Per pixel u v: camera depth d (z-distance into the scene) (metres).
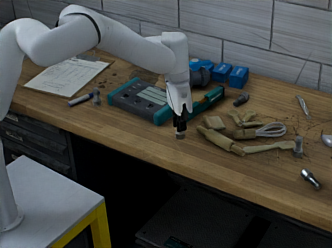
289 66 1.954
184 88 1.565
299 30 1.858
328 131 1.704
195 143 1.676
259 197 1.476
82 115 1.831
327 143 1.625
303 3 1.799
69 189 1.584
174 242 2.193
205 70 1.923
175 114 1.672
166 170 1.694
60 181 1.616
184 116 1.599
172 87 1.579
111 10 2.305
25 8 2.615
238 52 2.048
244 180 1.521
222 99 1.886
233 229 2.242
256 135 1.680
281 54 1.949
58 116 1.831
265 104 1.849
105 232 1.615
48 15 2.546
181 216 2.318
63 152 1.905
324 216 1.390
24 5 2.608
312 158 1.593
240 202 2.454
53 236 1.427
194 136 1.707
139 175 2.377
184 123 1.654
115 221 2.310
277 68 1.987
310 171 1.499
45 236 1.428
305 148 1.635
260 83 1.969
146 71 2.074
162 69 1.444
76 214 1.495
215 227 2.256
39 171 1.659
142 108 1.778
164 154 1.635
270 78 1.997
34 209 1.517
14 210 1.458
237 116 1.772
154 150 1.653
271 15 1.890
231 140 1.622
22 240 1.418
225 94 1.913
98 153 2.051
